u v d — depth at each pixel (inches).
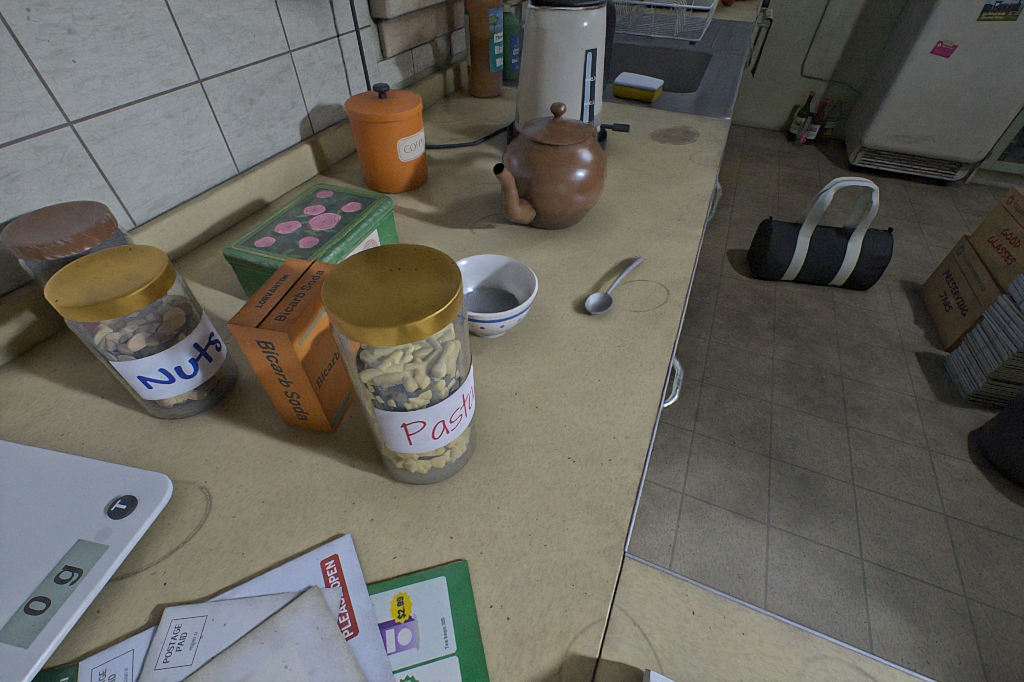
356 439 15.28
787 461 55.08
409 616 11.51
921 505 51.33
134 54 18.80
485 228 24.73
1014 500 51.88
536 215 23.45
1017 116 96.66
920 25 90.87
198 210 22.58
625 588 12.13
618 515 13.54
